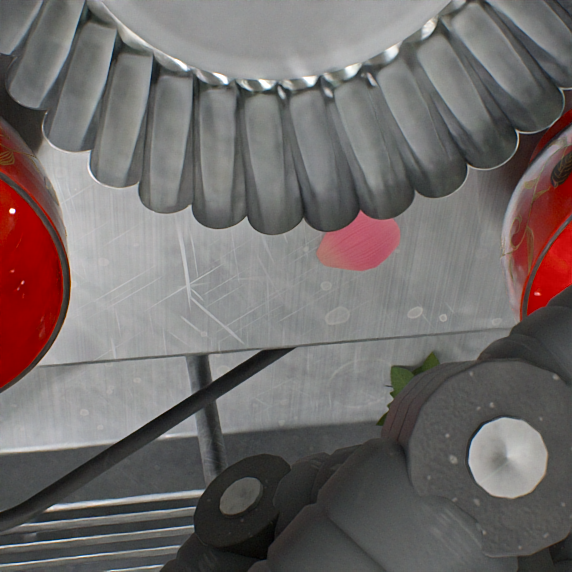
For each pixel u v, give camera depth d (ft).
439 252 1.594
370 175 1.309
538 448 0.318
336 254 1.548
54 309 1.253
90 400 3.697
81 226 1.455
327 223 1.283
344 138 1.326
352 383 3.863
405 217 1.540
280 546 0.332
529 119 1.245
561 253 1.532
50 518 4.097
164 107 1.293
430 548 0.314
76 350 1.597
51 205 1.168
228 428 3.904
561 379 0.322
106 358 1.617
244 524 0.448
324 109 1.348
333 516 0.322
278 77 1.354
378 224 1.525
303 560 0.318
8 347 1.319
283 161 1.310
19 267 1.346
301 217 1.261
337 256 1.550
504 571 0.324
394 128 1.317
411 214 1.538
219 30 1.299
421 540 0.314
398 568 0.313
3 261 1.356
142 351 1.620
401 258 1.588
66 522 4.100
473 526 0.316
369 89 1.349
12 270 1.352
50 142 1.139
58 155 1.378
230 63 1.330
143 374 3.660
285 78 1.356
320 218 1.285
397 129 1.318
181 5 1.270
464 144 1.275
